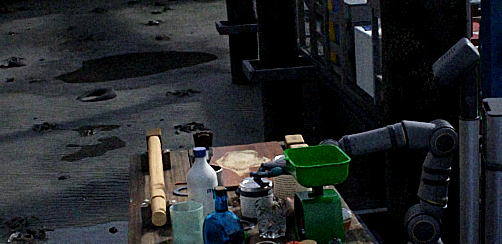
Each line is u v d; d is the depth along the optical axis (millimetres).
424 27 4318
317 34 9590
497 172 2412
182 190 2845
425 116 4420
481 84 5223
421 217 2545
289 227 2467
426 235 2548
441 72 2260
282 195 2658
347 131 8913
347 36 8397
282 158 2695
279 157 2707
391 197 4648
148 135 3164
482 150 2563
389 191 4663
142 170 3074
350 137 2491
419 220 2545
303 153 2347
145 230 2508
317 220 2240
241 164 3035
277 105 9738
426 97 4397
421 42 4341
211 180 2400
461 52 2247
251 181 2569
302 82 11358
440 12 4303
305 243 2021
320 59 9654
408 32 4351
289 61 9650
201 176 2392
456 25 4355
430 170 2521
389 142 2487
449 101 4420
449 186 4516
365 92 7927
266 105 9812
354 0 8464
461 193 2384
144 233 2485
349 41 8338
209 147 2691
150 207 2531
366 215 5034
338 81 8479
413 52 4362
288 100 9733
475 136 2335
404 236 4621
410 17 4330
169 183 2925
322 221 2242
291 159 2342
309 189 2673
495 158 2418
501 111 2421
